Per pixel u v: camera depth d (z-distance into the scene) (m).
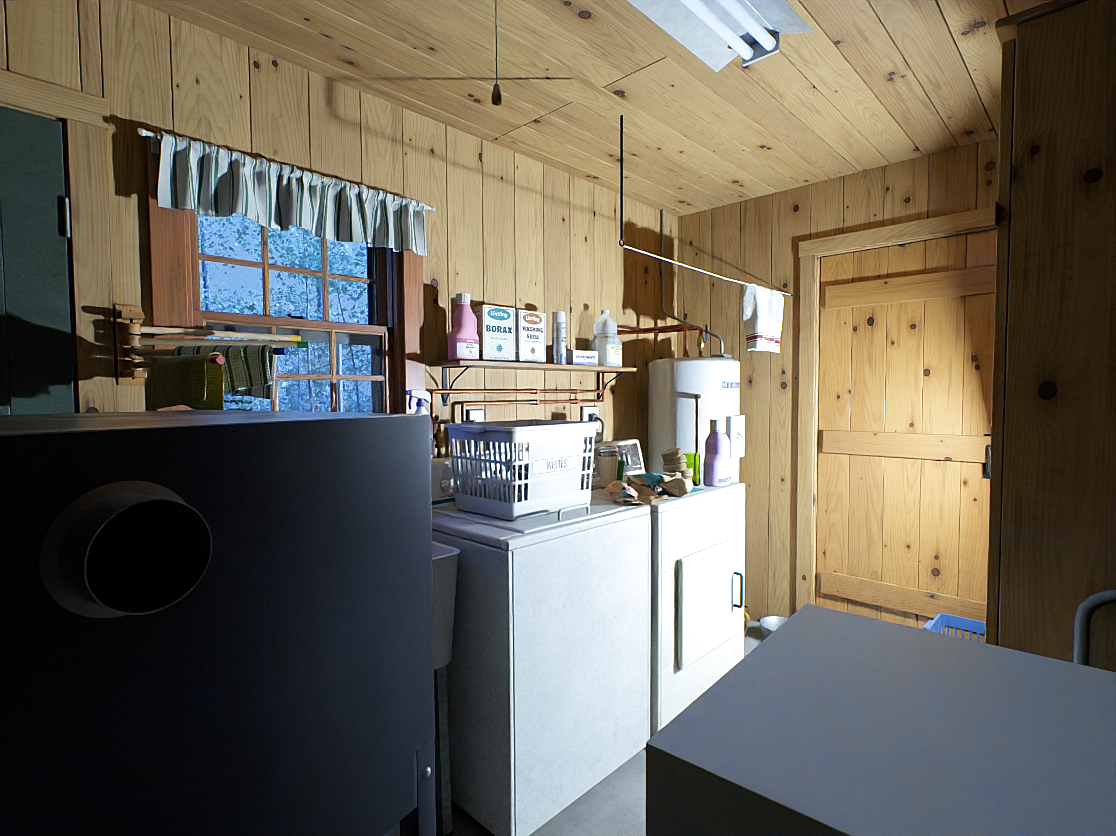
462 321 2.255
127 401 1.606
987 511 2.578
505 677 1.622
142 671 0.545
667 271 3.518
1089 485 1.099
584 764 1.858
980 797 0.599
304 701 0.695
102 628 0.517
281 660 0.668
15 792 0.468
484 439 1.860
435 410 2.339
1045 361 1.137
